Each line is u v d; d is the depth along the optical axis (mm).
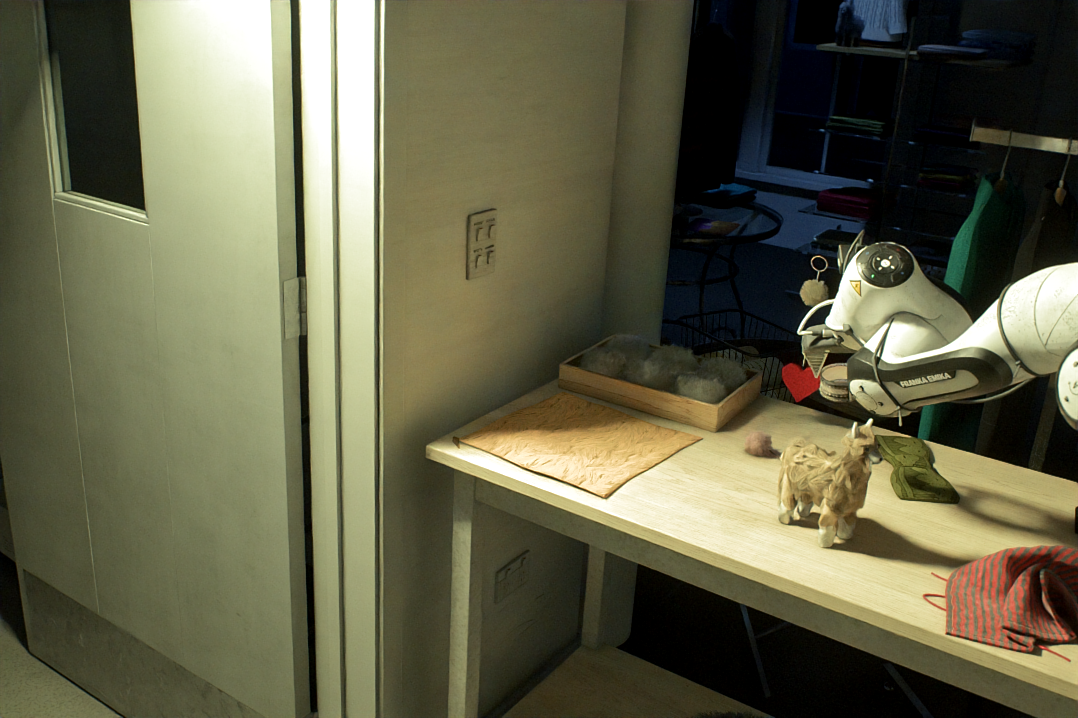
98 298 1987
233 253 1726
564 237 2067
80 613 2364
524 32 1795
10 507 2425
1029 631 1308
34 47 1893
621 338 2102
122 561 2197
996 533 1576
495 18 1720
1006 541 1555
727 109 4250
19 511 2405
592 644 2372
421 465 1852
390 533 1803
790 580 1429
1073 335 1039
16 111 1980
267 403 1779
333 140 1591
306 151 1637
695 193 4207
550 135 1938
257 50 1571
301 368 2653
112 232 1905
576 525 1673
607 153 2127
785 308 5613
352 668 1923
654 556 1601
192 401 1901
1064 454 4034
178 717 2236
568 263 2104
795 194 6736
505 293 1941
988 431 1855
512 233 1913
